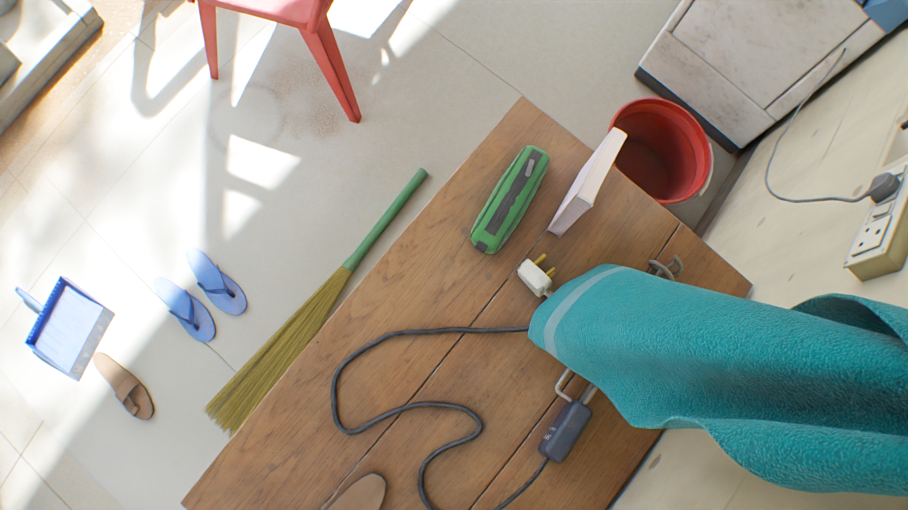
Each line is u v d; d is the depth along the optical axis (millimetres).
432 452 951
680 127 1700
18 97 1713
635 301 707
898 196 675
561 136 1086
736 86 1669
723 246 1444
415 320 994
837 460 324
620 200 1070
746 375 494
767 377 468
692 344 558
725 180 1909
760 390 492
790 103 1552
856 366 373
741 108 1719
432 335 991
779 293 951
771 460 376
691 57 1699
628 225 1061
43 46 1714
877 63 1163
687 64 1736
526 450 963
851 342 386
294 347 1650
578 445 971
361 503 909
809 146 1295
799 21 1309
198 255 1714
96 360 1615
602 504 953
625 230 1058
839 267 802
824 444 336
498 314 1008
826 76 1379
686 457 856
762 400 497
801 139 1391
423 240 1023
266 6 1451
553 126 1089
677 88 1859
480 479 947
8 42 1770
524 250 1034
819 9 1235
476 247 986
